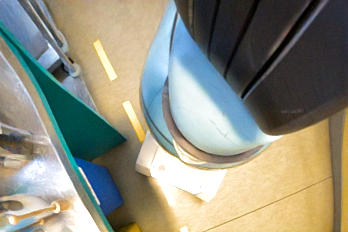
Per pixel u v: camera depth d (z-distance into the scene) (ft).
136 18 2.124
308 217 3.476
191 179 2.669
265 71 0.177
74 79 2.174
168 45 0.776
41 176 0.733
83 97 2.319
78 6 2.125
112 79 2.553
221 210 3.543
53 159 0.699
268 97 0.190
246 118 0.377
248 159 1.423
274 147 2.933
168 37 0.762
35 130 0.638
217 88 0.360
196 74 0.361
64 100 1.136
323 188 3.152
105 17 2.140
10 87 0.559
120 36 2.219
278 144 2.898
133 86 2.620
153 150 2.708
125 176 3.344
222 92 0.361
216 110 0.418
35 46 1.553
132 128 2.961
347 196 2.803
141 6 2.077
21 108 0.592
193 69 0.353
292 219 3.527
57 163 0.707
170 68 0.397
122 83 2.593
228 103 0.377
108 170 3.304
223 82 0.336
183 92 0.436
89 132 2.009
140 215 3.671
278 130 0.232
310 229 3.598
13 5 1.896
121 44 2.268
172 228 3.762
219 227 3.702
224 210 3.539
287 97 0.164
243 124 0.398
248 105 0.259
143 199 3.525
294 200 3.342
